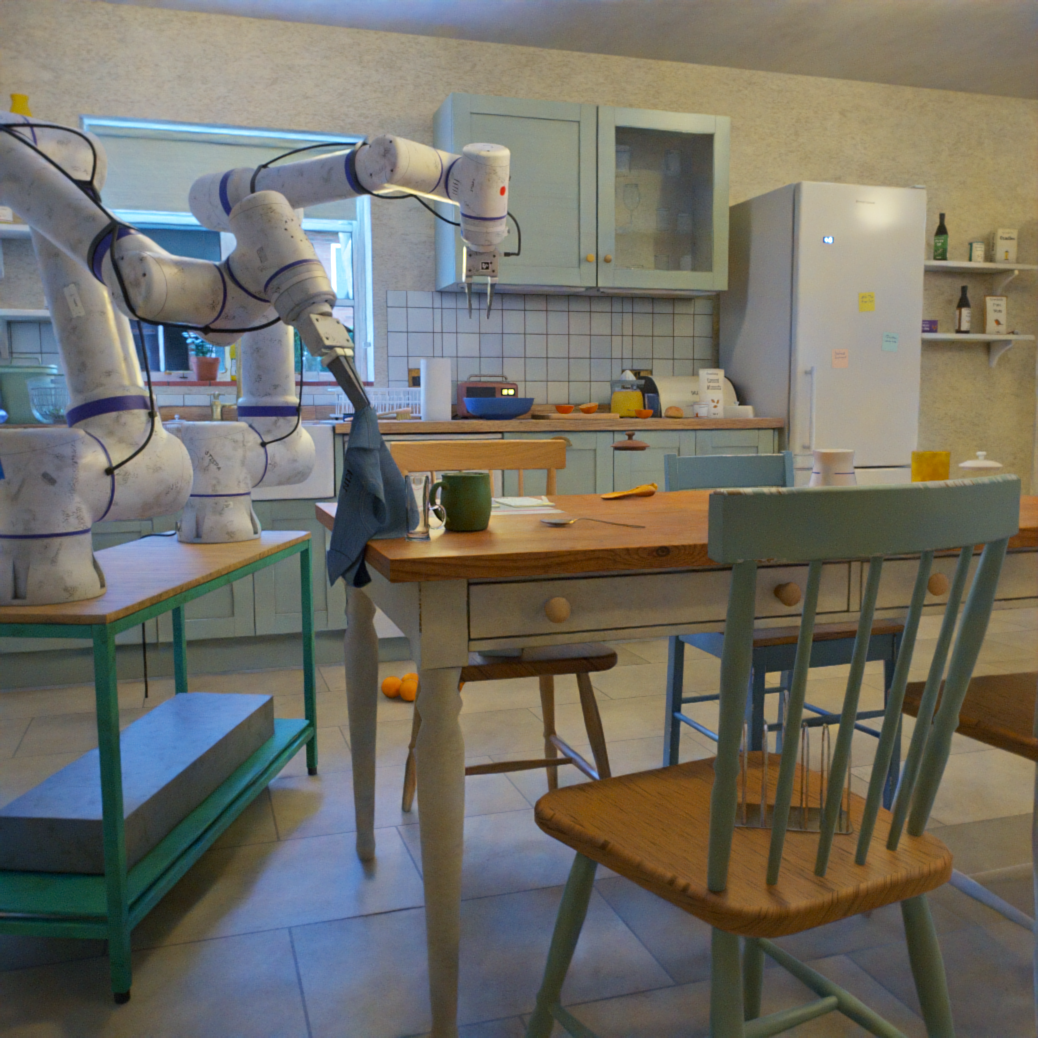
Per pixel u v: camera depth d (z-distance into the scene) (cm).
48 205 162.4
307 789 261.4
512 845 227.2
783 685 279.2
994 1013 163.4
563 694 346.5
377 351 432.2
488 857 221.2
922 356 514.0
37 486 167.1
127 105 393.7
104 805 163.5
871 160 493.6
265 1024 161.6
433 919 149.1
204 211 241.5
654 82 456.5
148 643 365.5
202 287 156.0
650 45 437.2
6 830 181.5
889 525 100.3
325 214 429.1
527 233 413.1
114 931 165.8
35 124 173.4
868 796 112.6
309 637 267.0
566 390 458.3
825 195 411.8
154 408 186.4
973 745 292.1
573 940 135.4
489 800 253.3
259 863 218.9
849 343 422.3
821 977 142.1
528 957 180.9
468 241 222.3
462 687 345.1
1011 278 512.3
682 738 299.8
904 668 107.9
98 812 182.6
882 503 99.6
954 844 226.4
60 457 168.9
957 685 117.2
